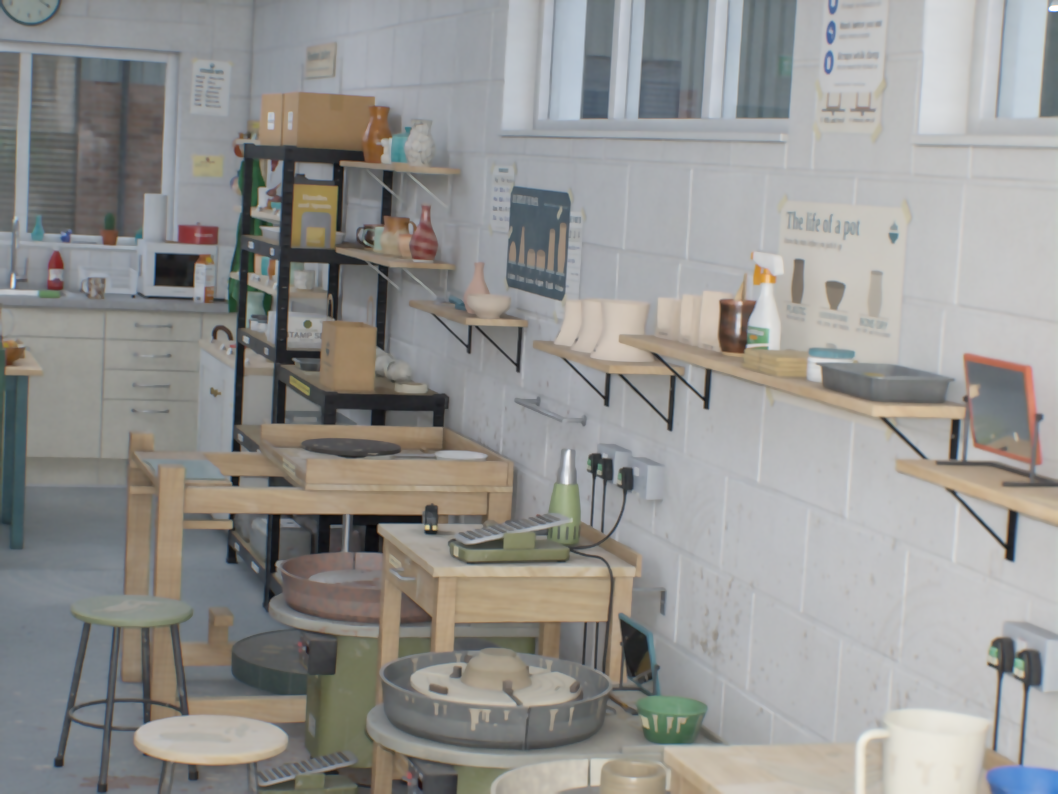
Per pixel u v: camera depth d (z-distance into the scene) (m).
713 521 4.999
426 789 4.517
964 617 3.860
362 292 8.552
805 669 4.500
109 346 10.518
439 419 7.244
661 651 5.300
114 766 5.946
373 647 5.863
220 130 11.125
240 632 7.663
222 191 11.165
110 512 9.955
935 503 3.973
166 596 6.169
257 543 8.352
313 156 7.941
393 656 5.642
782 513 4.629
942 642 3.935
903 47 4.138
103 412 10.547
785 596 4.605
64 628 7.570
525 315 6.450
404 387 7.265
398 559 5.485
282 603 5.950
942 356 3.967
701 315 4.776
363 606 5.747
